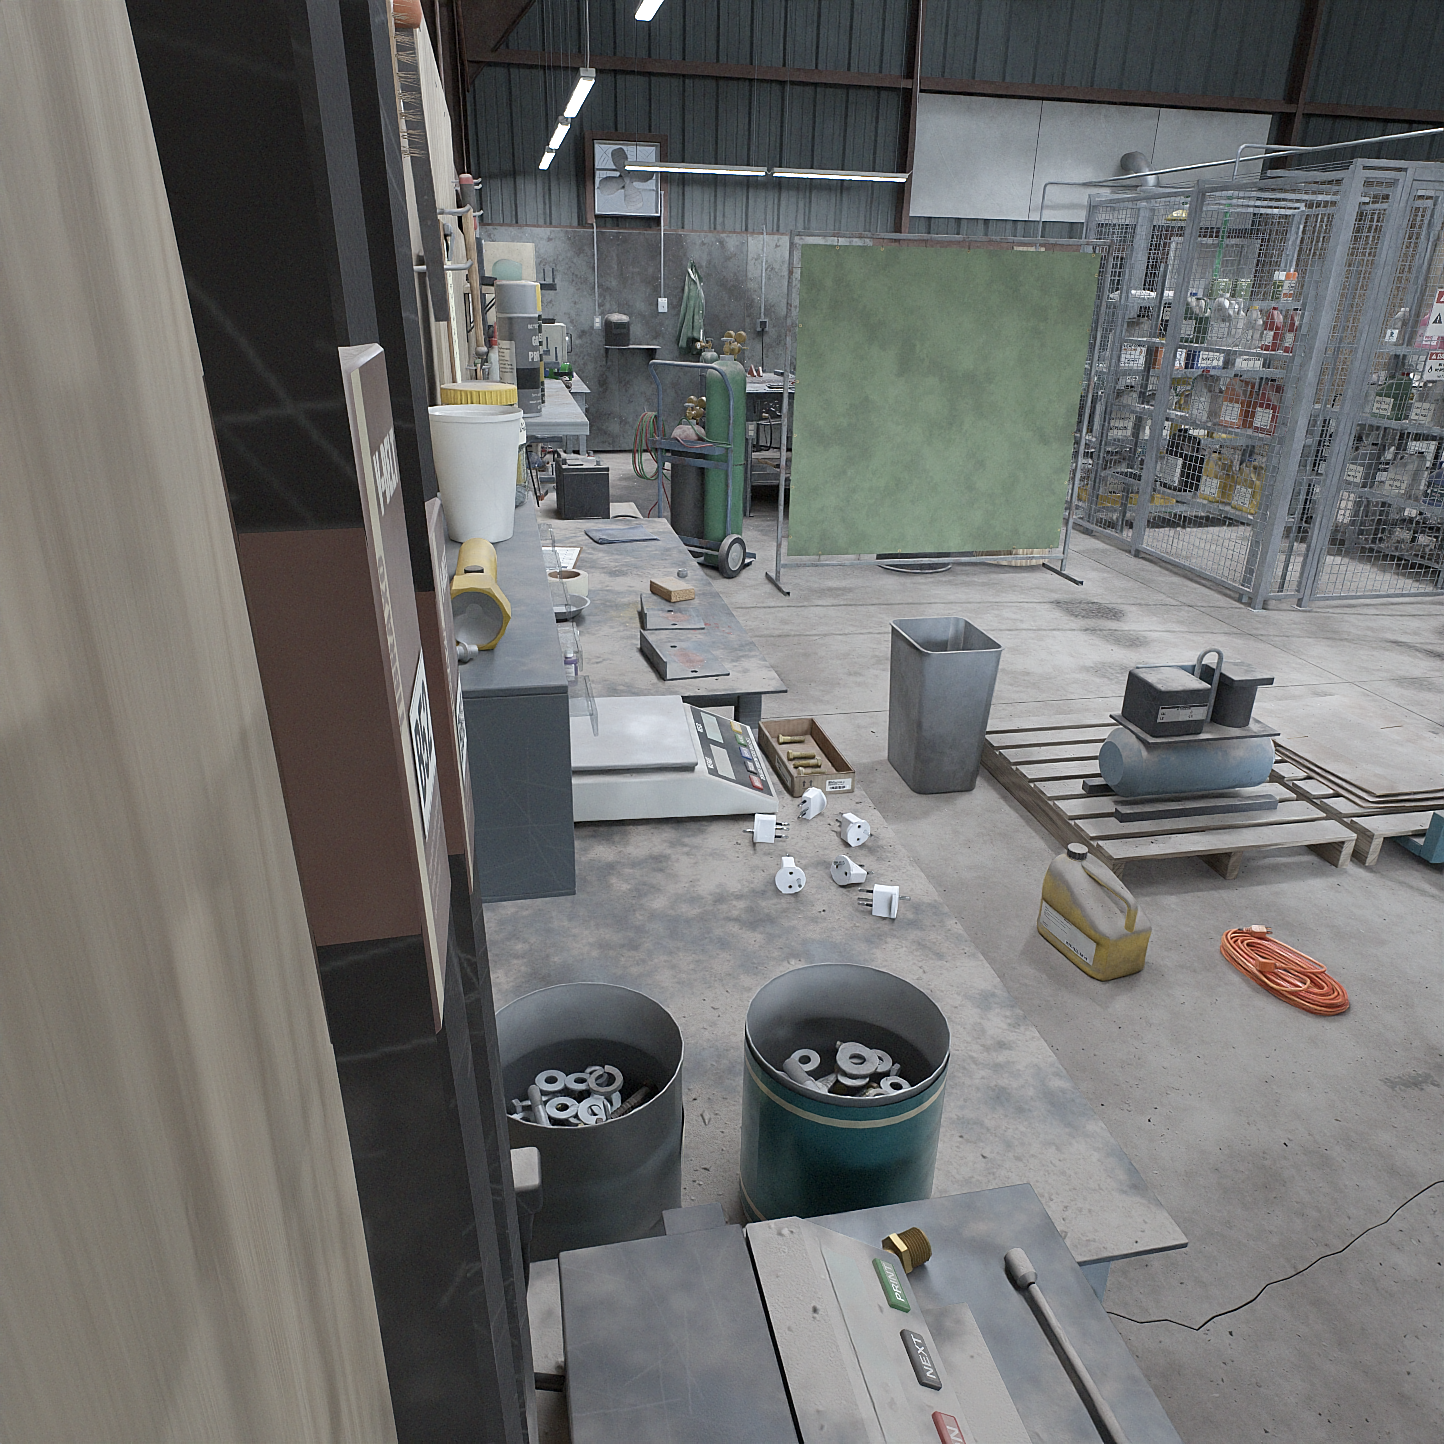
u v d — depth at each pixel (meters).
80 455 0.196
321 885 0.164
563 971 1.131
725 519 6.042
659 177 9.294
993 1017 1.076
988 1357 0.595
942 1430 0.512
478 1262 0.268
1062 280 5.562
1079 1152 0.911
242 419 0.135
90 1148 0.182
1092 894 2.628
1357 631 5.345
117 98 0.227
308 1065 0.359
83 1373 0.174
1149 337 6.837
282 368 0.134
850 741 3.924
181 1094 0.230
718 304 9.821
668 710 1.580
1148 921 2.598
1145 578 6.229
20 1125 0.158
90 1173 0.181
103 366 0.210
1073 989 2.569
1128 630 5.274
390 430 0.180
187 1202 0.229
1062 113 9.978
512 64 8.936
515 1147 0.715
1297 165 10.693
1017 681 4.559
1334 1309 1.775
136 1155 0.202
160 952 0.222
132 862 0.209
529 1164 0.568
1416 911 2.928
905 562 5.987
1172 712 3.047
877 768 3.711
